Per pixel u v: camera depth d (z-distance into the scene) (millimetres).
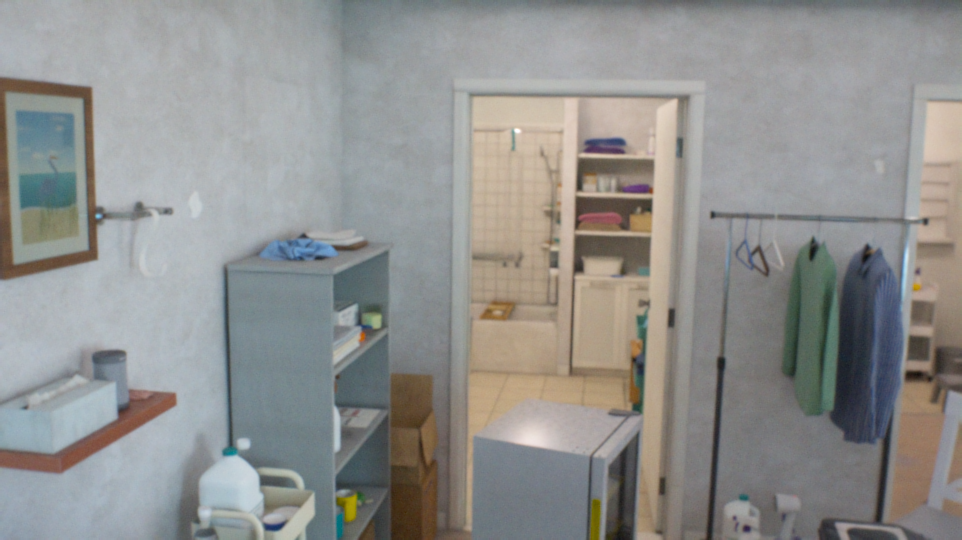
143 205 2141
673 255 3766
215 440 2630
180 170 2351
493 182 7351
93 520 1984
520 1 3591
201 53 2442
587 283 6633
